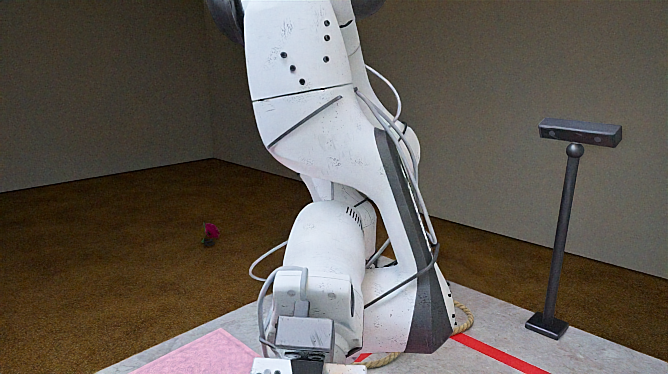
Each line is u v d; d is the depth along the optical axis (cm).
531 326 86.0
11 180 422.3
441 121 348.2
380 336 49.3
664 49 249.1
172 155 534.3
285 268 38.5
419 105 358.5
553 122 79.0
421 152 365.6
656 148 260.1
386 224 48.6
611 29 263.5
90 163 469.5
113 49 464.3
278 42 43.4
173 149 533.7
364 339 49.9
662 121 255.8
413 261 48.4
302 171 47.8
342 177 46.9
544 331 84.5
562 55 283.1
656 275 272.3
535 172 307.9
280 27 43.2
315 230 47.1
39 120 429.1
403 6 351.1
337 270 43.8
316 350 32.6
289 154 46.3
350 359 42.9
